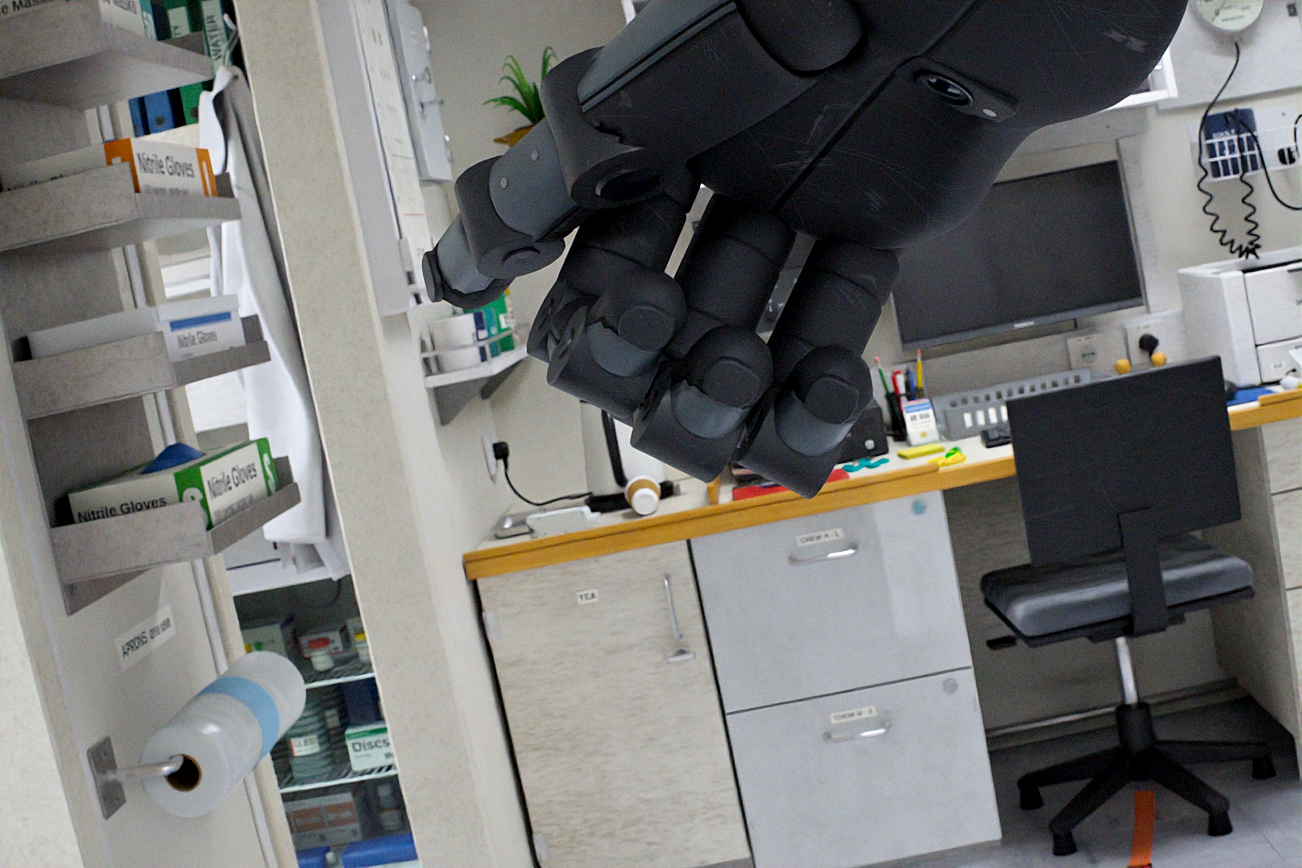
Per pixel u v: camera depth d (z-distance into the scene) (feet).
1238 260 12.156
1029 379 12.337
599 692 10.816
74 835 4.506
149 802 5.142
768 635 10.735
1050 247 12.030
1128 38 0.967
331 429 9.463
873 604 10.688
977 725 10.734
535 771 10.885
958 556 12.751
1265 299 11.073
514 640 10.808
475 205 1.168
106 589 5.138
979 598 12.774
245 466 5.348
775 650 10.742
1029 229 12.025
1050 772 11.430
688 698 10.796
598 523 10.836
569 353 1.074
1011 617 10.675
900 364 12.581
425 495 10.030
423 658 9.565
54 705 4.536
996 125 1.059
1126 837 10.677
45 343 4.856
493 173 1.156
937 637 10.691
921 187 1.128
